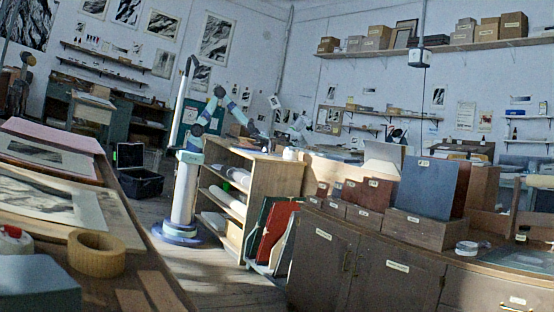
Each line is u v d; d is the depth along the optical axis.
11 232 0.357
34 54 5.039
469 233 1.542
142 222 2.543
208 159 3.224
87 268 0.406
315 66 7.559
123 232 0.615
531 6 4.480
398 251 1.362
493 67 4.636
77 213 0.606
